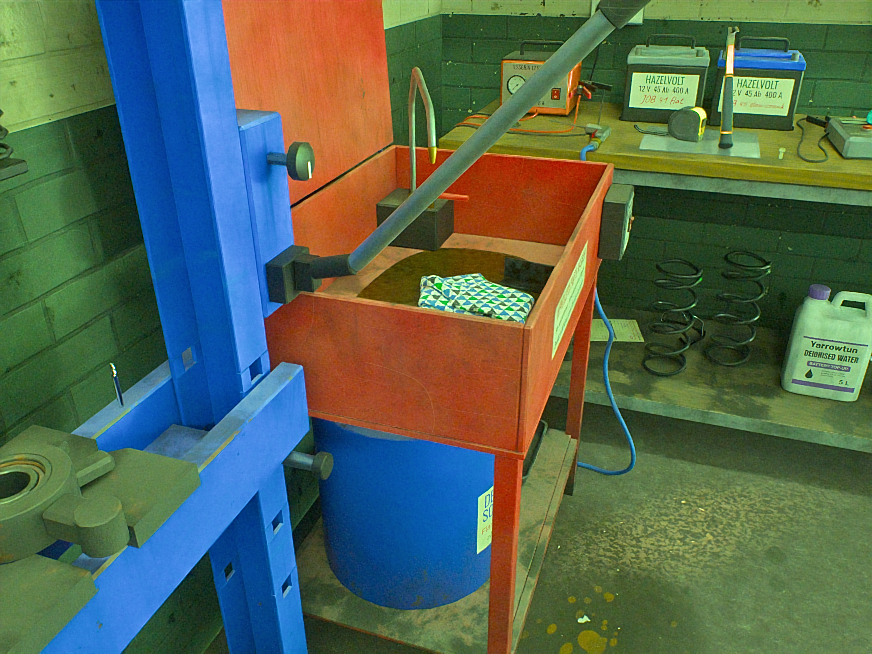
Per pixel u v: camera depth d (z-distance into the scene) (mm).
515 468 1050
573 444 1873
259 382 888
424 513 1293
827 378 1999
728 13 2063
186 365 918
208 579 1526
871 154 1662
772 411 1981
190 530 734
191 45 680
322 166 1427
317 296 1017
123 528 597
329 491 1365
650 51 1998
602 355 2249
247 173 801
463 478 1288
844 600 1668
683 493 1990
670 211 2363
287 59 1271
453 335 971
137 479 683
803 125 1982
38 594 564
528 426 1019
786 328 2409
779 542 1828
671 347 2207
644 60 1950
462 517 1330
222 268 784
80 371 1101
